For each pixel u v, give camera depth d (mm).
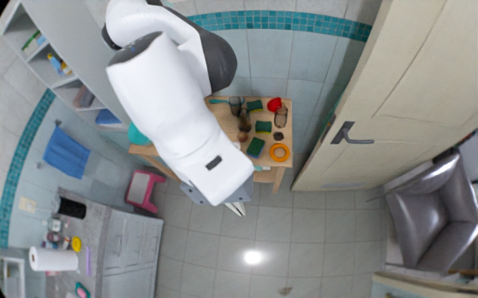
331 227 1377
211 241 1405
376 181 1244
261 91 1012
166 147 184
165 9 257
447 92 327
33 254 348
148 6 247
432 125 487
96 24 550
